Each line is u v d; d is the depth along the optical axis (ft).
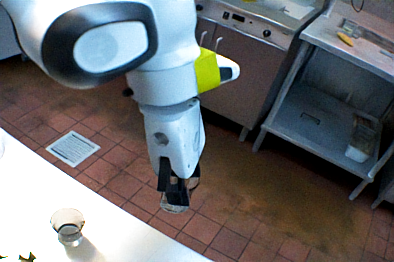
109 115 7.208
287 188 6.624
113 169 6.110
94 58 0.977
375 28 6.817
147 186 5.982
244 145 7.351
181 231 5.416
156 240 1.995
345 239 5.891
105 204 2.114
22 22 1.131
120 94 7.835
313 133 6.801
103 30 0.944
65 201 2.059
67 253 1.792
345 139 6.987
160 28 1.101
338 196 6.727
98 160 6.194
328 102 8.029
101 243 1.897
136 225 2.047
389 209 6.719
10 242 1.737
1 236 1.747
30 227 1.854
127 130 6.969
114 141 6.653
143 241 1.971
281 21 5.487
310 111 7.421
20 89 7.261
